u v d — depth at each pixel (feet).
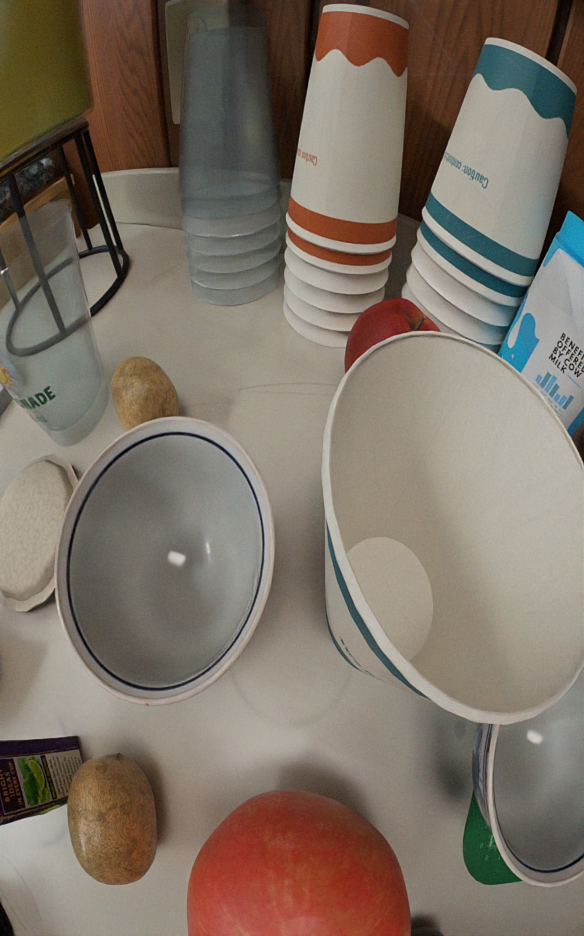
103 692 0.415
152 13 0.492
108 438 0.636
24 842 0.244
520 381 0.283
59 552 0.304
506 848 0.193
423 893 0.298
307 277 0.689
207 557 0.484
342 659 0.483
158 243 1.065
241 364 0.756
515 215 0.388
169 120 0.815
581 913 0.188
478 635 0.333
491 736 0.259
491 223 0.418
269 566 0.322
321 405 0.713
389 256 0.677
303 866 0.194
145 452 0.405
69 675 0.414
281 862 0.197
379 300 0.759
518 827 0.259
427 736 0.427
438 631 0.436
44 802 0.219
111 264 0.998
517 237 0.411
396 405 0.341
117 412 0.545
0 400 0.630
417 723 0.437
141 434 0.392
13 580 0.412
